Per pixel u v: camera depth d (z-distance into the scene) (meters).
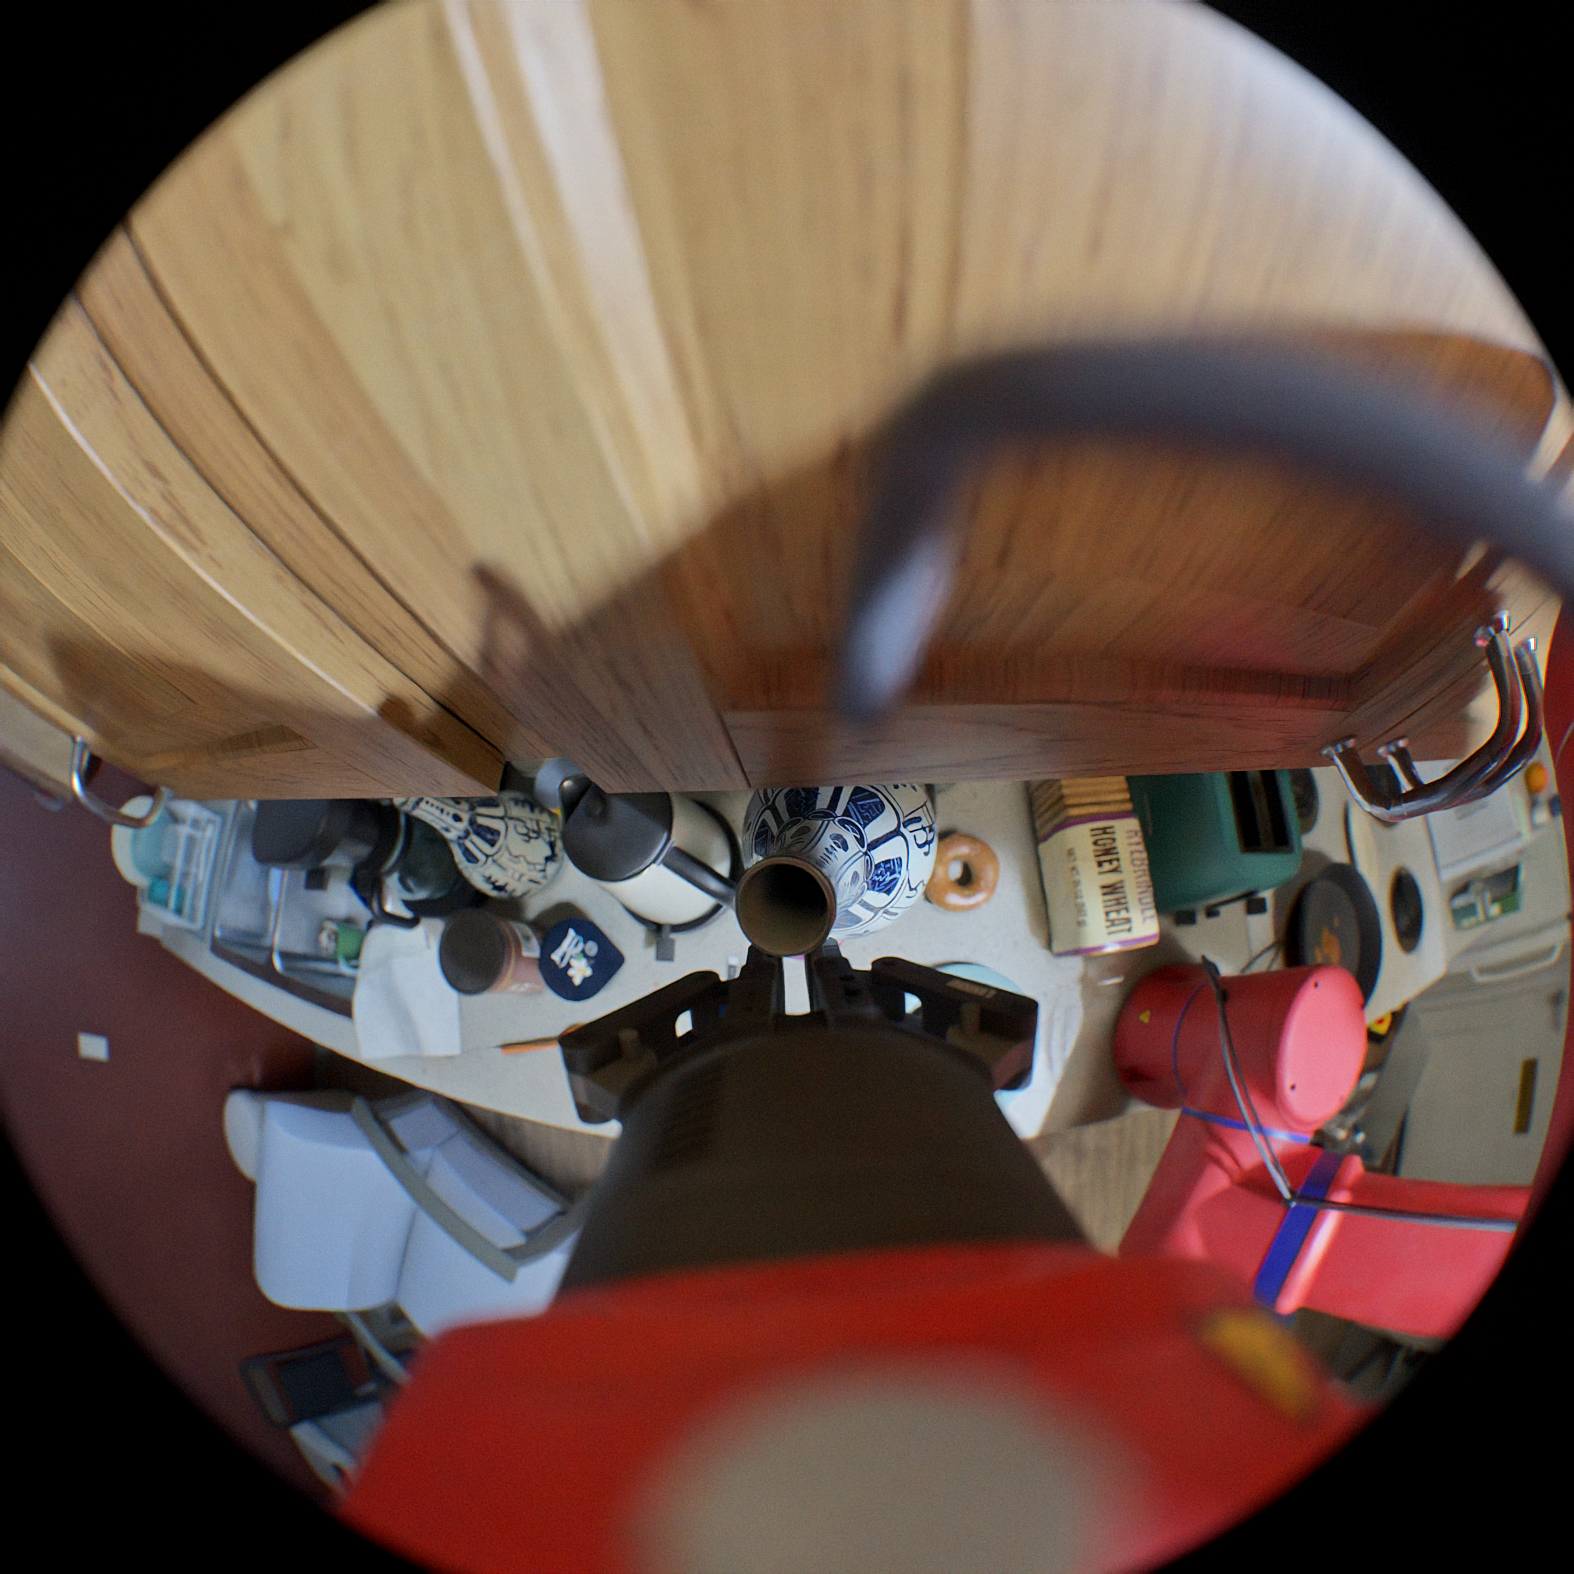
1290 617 0.079
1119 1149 1.095
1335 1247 0.102
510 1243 0.780
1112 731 0.135
